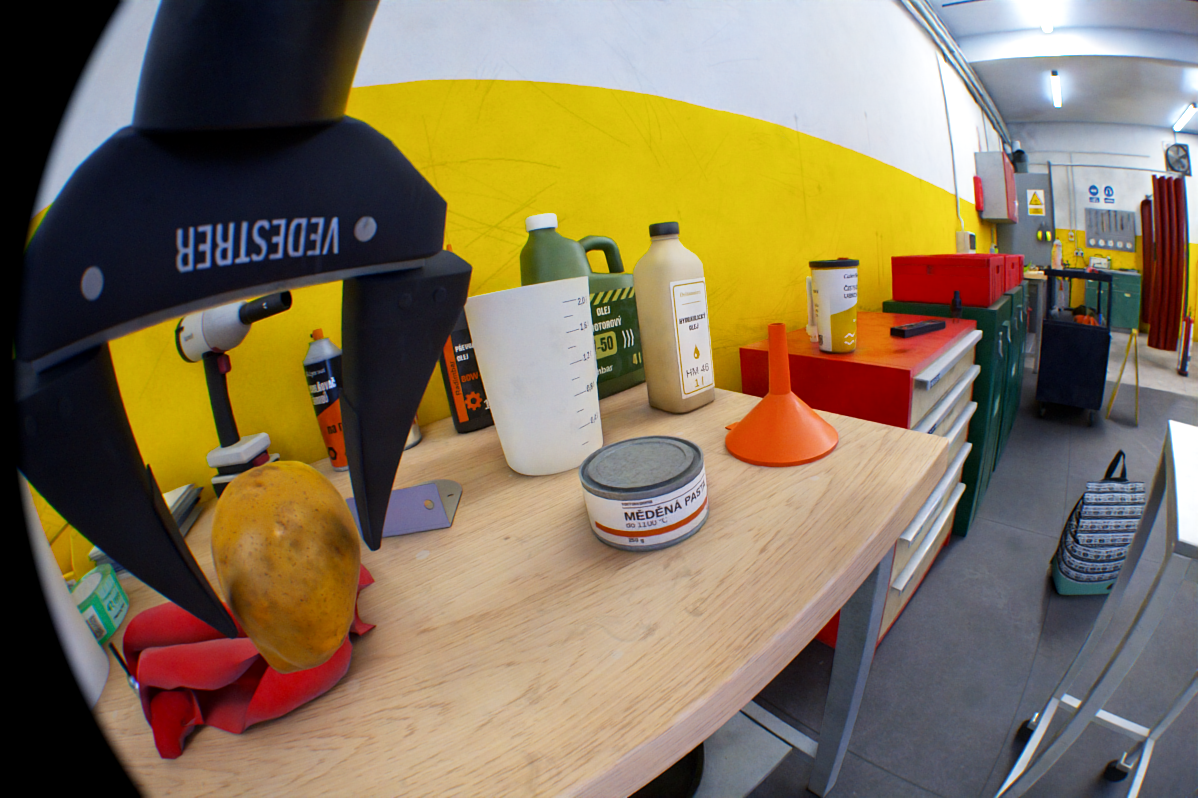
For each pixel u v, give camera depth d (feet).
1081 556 3.072
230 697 0.322
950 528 4.533
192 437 1.055
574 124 2.405
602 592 0.842
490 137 2.058
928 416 2.853
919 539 3.398
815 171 4.273
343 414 0.346
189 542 0.758
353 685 0.507
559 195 2.444
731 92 3.279
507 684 0.592
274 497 0.313
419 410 2.047
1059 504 4.733
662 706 0.562
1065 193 15.176
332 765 0.323
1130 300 13.088
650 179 2.886
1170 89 6.323
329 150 0.180
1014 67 9.979
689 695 0.582
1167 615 2.222
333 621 0.320
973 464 4.451
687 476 0.986
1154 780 0.862
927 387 2.522
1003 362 4.890
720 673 0.622
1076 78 9.088
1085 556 3.045
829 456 1.346
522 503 1.223
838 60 4.424
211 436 1.151
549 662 0.651
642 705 0.565
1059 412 7.569
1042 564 3.803
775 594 0.797
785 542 0.958
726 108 3.270
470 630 0.713
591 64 2.375
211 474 1.145
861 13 4.808
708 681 0.608
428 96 1.733
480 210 2.121
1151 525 1.320
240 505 0.275
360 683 0.517
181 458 0.994
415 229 0.285
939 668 3.000
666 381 1.830
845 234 4.845
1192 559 0.604
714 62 3.092
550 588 0.854
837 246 4.740
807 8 3.882
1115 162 12.438
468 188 2.043
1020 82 11.068
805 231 4.258
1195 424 5.313
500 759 0.441
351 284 0.281
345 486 1.339
